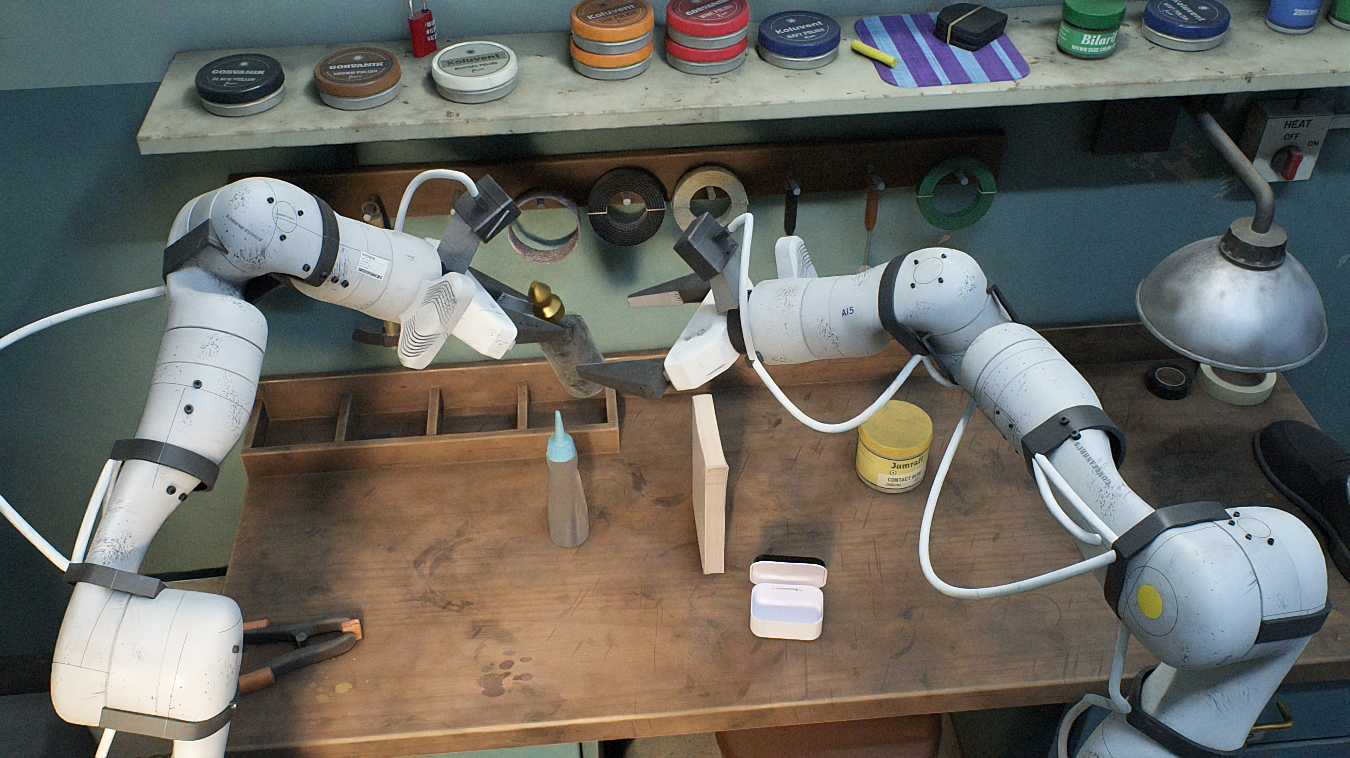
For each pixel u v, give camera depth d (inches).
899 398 71.22
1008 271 68.95
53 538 76.43
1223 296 51.77
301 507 65.58
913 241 67.06
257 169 60.90
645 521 64.40
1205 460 67.04
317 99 52.66
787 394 71.65
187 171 60.65
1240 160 52.70
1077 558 62.02
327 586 61.51
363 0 55.77
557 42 56.31
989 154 62.73
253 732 55.28
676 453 68.15
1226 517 29.79
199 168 60.60
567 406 71.20
